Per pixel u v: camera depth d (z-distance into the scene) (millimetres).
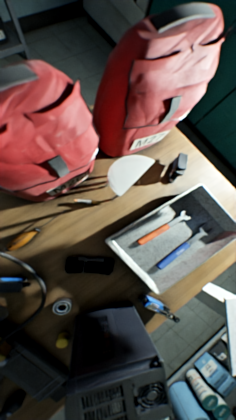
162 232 412
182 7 171
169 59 188
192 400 975
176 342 1312
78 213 387
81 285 375
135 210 414
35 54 1286
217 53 230
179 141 455
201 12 177
